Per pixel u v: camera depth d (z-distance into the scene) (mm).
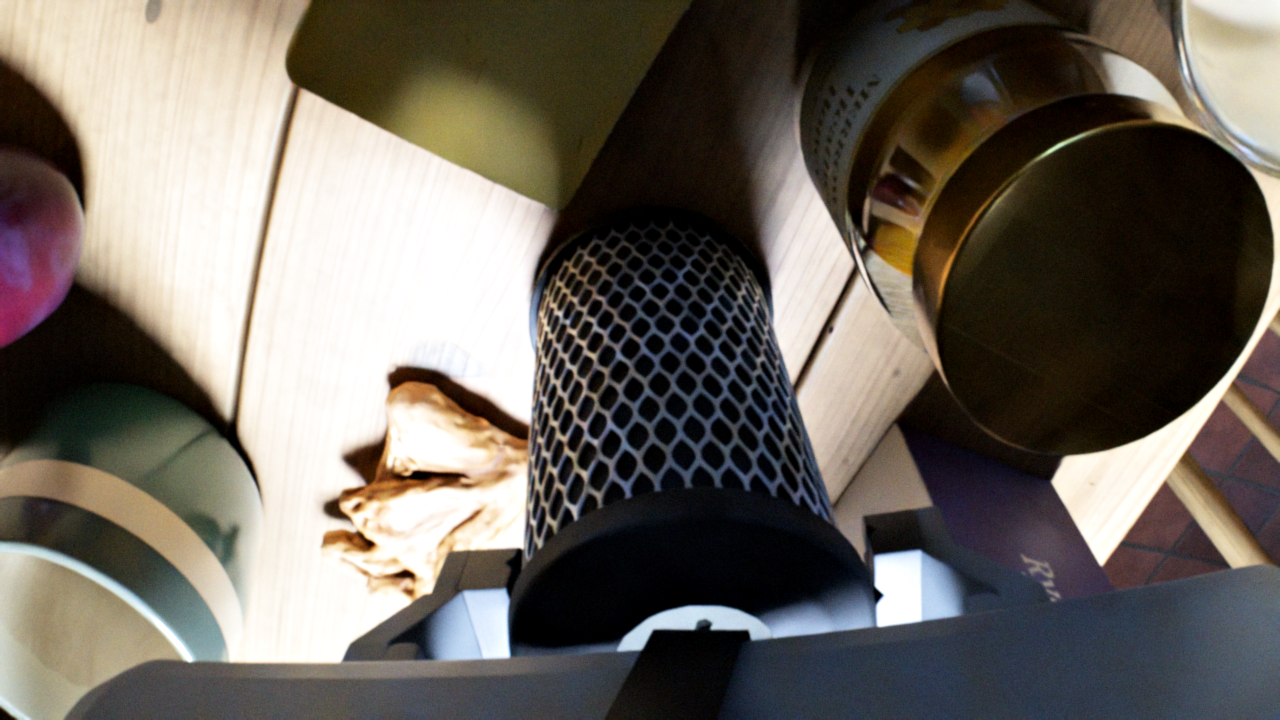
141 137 213
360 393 265
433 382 268
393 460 267
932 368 296
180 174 221
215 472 244
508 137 197
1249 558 557
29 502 189
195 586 214
